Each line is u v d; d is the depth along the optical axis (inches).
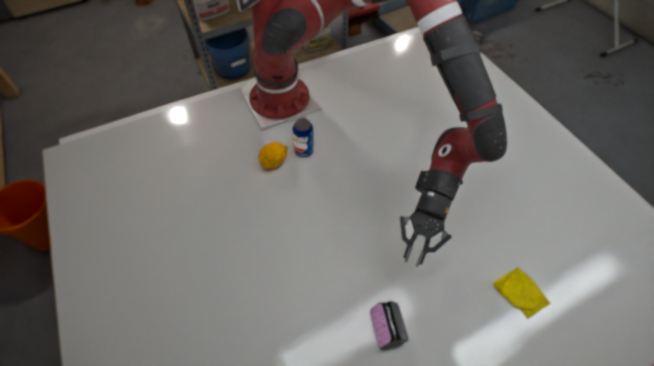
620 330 37.09
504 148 33.40
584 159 49.15
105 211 44.24
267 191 46.00
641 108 97.19
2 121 92.92
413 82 57.16
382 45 62.14
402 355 35.75
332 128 51.81
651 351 35.98
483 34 114.22
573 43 112.28
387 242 42.32
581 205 45.21
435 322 37.48
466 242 42.39
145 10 120.10
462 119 33.00
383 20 109.66
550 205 45.18
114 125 52.00
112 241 42.10
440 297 38.89
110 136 50.73
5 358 62.68
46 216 68.25
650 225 43.73
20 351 63.34
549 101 98.26
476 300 38.73
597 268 40.73
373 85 56.71
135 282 39.50
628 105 97.75
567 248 42.04
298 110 52.41
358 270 40.46
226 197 45.47
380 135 51.17
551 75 104.02
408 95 55.56
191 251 41.52
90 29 114.36
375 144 50.28
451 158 36.61
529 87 101.18
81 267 40.35
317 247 41.92
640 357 35.68
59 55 107.36
